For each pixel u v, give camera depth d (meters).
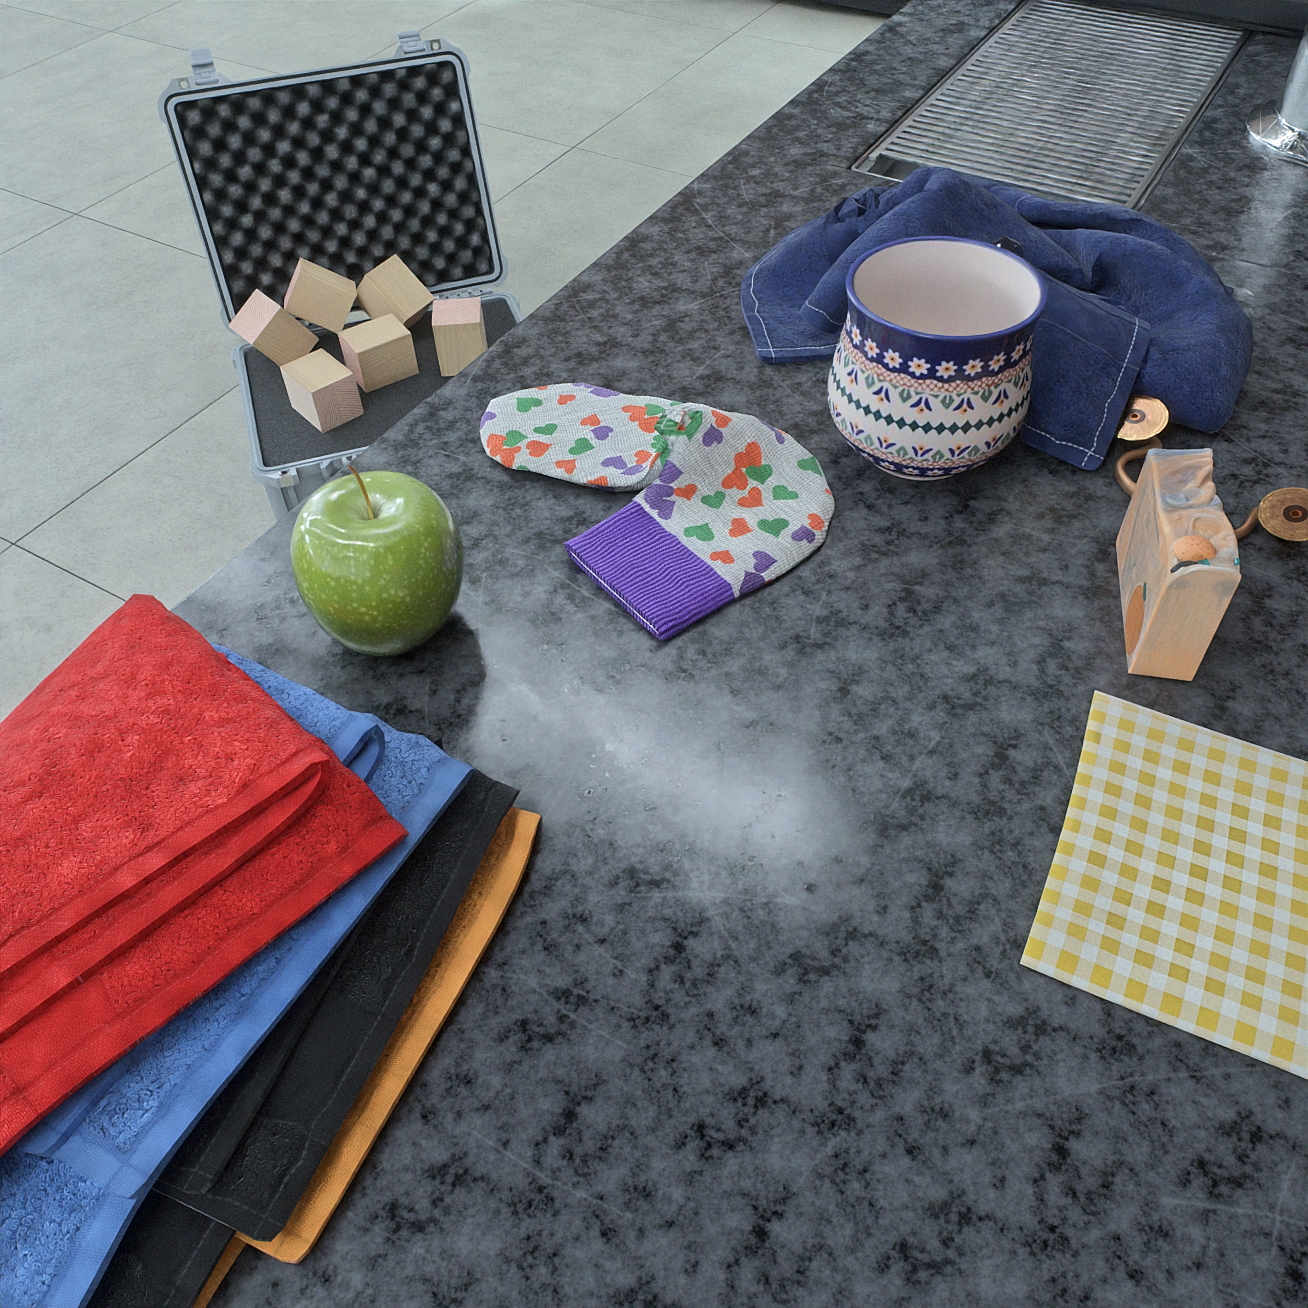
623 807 0.469
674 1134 0.381
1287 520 0.553
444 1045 0.404
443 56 2.006
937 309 0.609
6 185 2.896
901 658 0.520
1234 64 0.948
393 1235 0.363
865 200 0.697
